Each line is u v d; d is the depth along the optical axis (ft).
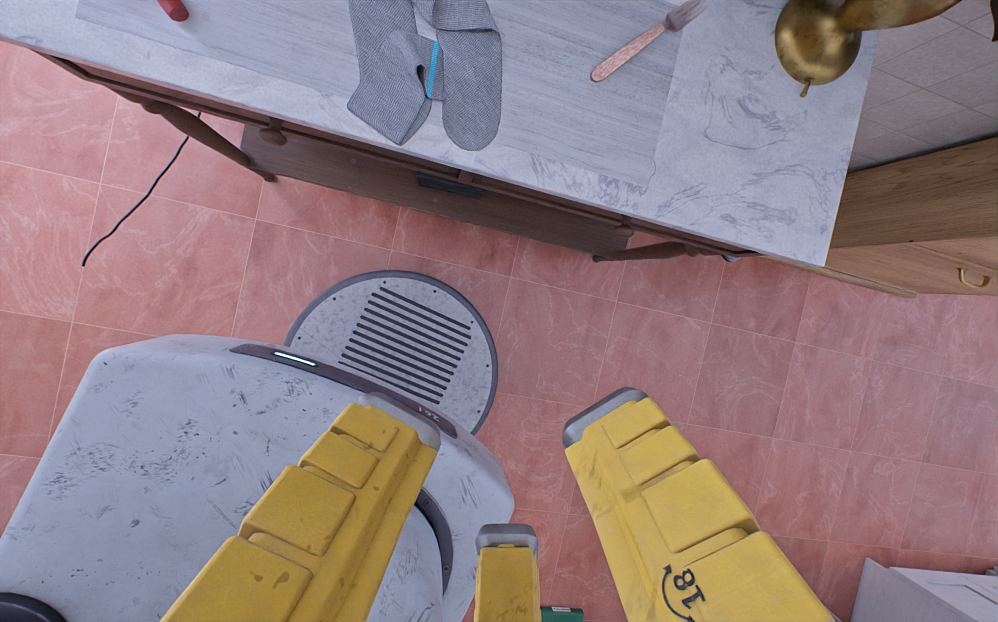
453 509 0.986
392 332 3.440
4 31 1.368
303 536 0.200
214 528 0.882
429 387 3.532
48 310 3.628
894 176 3.707
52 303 3.631
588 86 1.781
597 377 4.726
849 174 4.126
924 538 5.912
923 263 3.994
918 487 5.826
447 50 1.622
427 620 0.696
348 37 1.578
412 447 0.280
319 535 0.204
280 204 3.948
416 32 1.618
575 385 4.678
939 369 5.765
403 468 0.264
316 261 4.045
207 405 0.864
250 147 3.341
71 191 3.607
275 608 0.172
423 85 1.578
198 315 3.867
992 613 4.858
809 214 2.053
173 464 0.859
